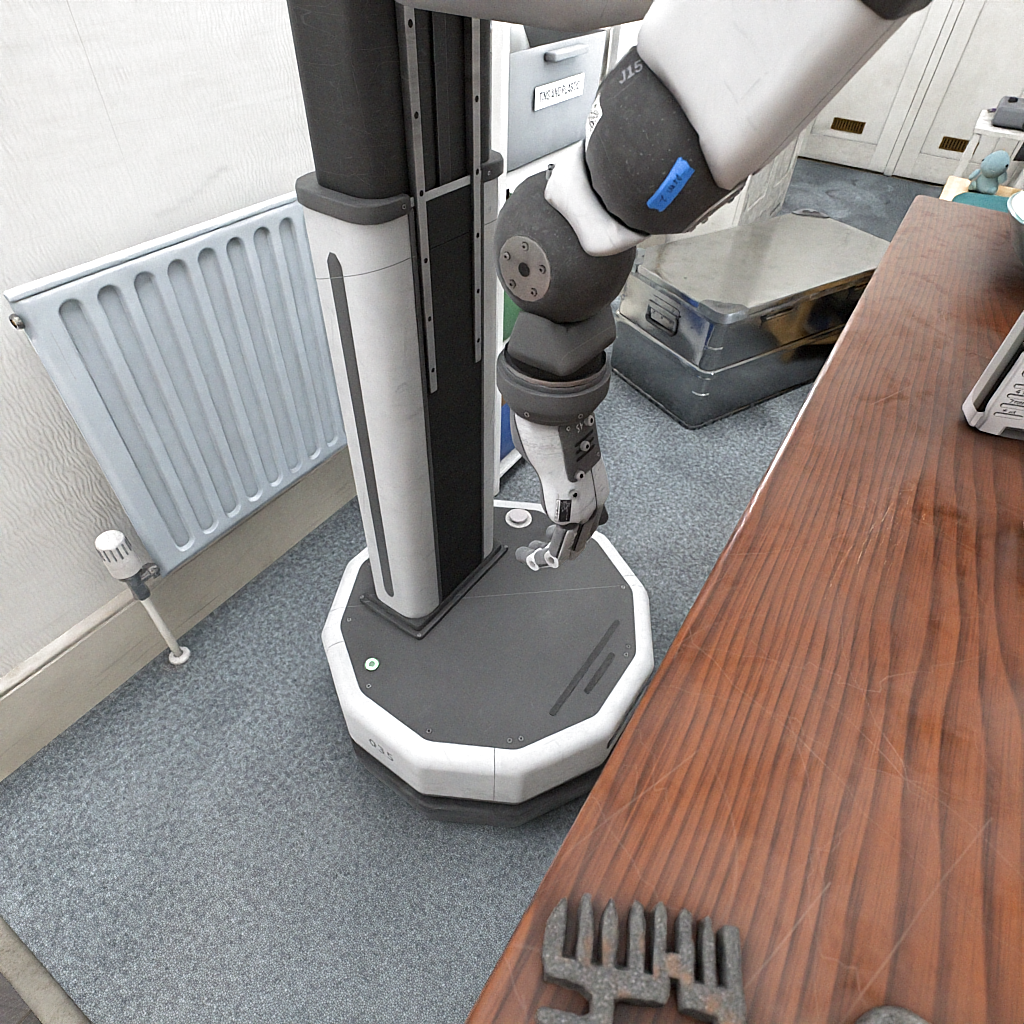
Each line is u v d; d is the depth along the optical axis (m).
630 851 0.208
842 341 0.460
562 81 1.091
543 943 0.184
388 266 0.576
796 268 1.710
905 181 3.466
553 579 1.034
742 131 0.208
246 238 0.943
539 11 0.362
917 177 3.450
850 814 0.219
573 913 0.194
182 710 1.107
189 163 0.888
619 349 1.890
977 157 3.275
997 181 1.850
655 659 1.219
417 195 0.559
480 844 0.971
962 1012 0.181
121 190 0.828
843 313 1.808
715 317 1.513
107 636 1.070
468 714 0.859
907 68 3.219
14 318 0.734
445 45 0.521
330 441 1.299
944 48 3.112
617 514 1.502
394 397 0.671
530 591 1.014
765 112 0.201
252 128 0.946
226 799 1.003
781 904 0.198
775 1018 0.178
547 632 0.959
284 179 1.026
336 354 0.667
